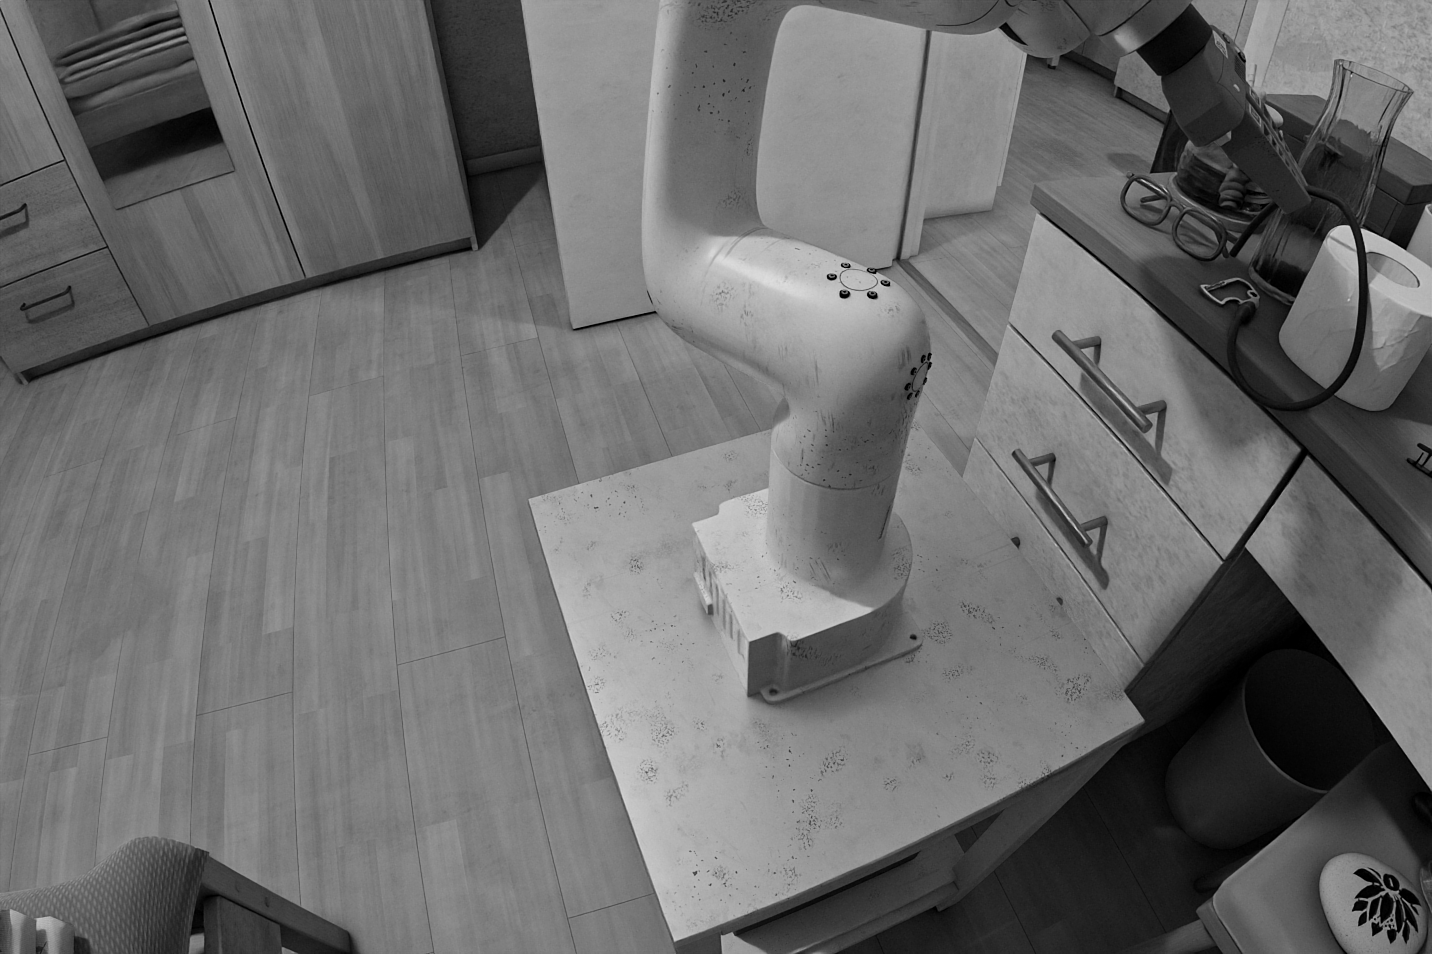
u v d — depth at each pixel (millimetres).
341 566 1341
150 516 1434
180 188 1626
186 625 1249
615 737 507
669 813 470
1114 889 928
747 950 781
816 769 488
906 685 528
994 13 264
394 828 1016
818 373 370
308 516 1425
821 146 1645
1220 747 870
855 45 1484
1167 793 1006
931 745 496
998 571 592
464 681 1183
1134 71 2891
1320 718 883
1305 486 479
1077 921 903
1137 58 2845
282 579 1321
